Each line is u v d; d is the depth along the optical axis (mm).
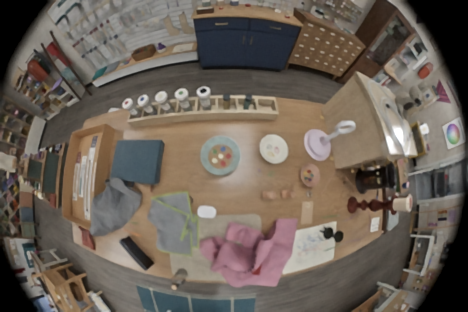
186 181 459
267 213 436
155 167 433
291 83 1662
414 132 1301
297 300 1010
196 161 474
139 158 440
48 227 1042
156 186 453
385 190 889
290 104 533
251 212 437
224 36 1140
